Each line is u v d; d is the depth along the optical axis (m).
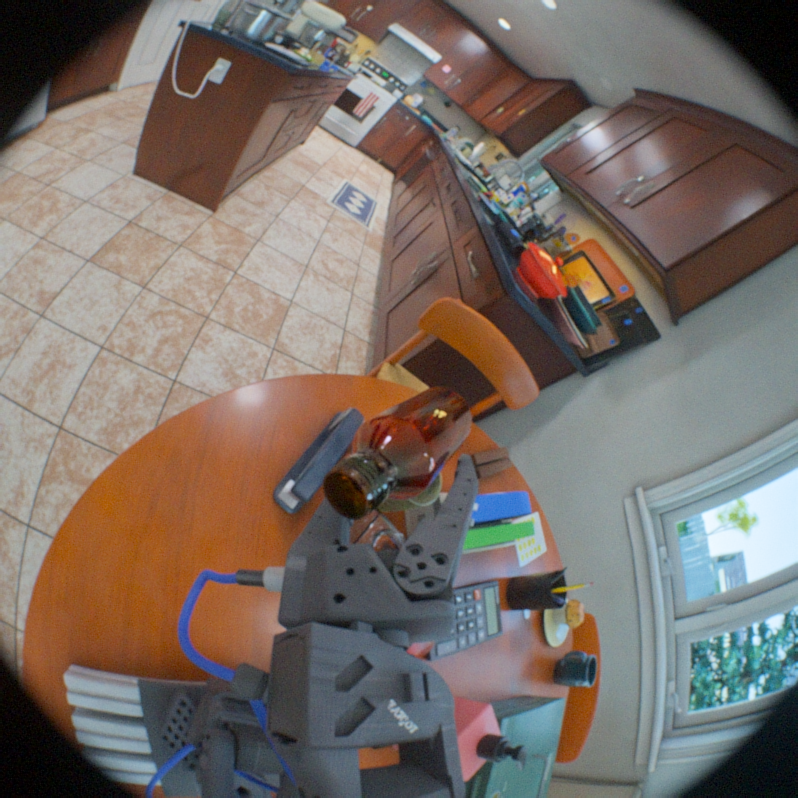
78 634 0.108
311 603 0.089
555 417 1.309
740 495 0.628
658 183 0.816
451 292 1.189
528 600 0.464
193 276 1.090
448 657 0.360
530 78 2.180
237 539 0.269
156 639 0.162
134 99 0.982
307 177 2.069
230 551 0.258
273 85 0.773
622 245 1.241
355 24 1.767
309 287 1.571
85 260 0.710
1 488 0.320
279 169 1.858
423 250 1.594
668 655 0.565
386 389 0.523
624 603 0.754
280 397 0.379
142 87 1.051
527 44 1.520
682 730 0.332
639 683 0.544
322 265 1.723
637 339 1.062
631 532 0.847
